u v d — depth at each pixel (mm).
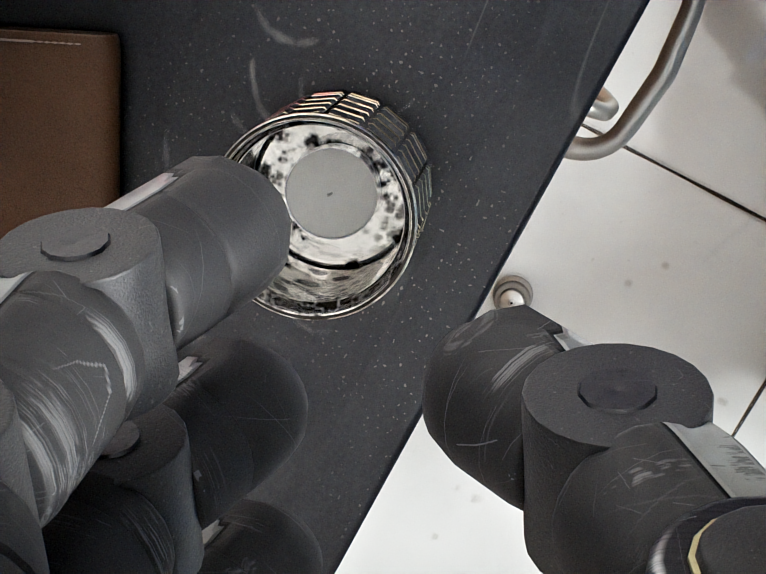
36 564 162
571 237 1596
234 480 230
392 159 609
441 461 1667
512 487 228
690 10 756
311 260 691
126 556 206
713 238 1579
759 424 1617
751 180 1562
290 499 731
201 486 225
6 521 162
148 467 216
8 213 697
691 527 192
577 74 671
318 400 718
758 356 1601
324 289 652
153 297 206
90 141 685
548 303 1614
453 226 693
